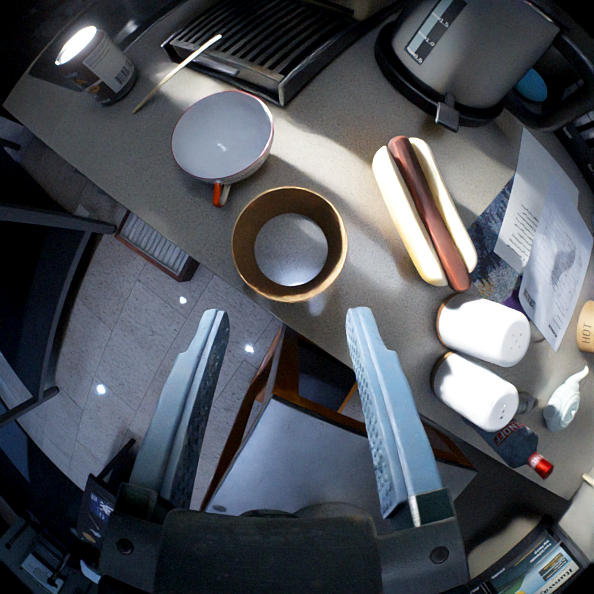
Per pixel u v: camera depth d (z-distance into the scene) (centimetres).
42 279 95.1
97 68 16.7
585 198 25.7
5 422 72.0
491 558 42.4
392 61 23.1
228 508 35.2
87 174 25.7
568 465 31.2
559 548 21.1
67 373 124.0
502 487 63.2
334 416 36.8
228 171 25.1
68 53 12.6
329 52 21.5
